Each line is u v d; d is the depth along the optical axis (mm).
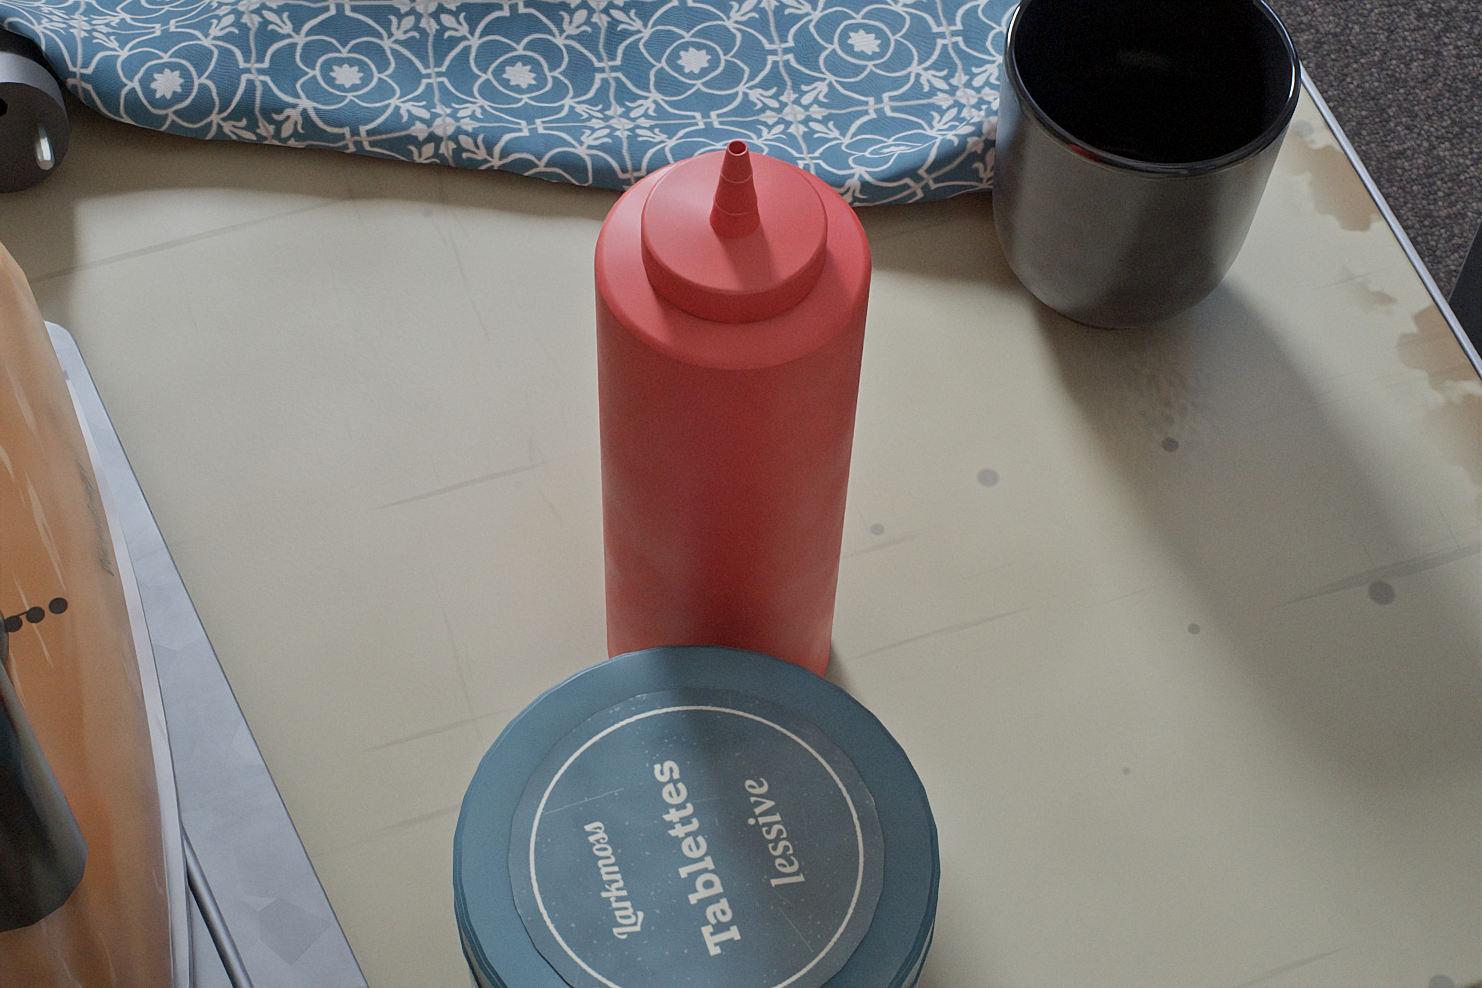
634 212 521
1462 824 626
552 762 546
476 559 661
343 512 668
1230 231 658
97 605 590
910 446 683
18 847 511
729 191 495
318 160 731
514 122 728
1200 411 691
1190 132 701
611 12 758
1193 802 628
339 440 680
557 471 676
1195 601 659
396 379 691
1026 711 640
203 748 618
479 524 666
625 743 549
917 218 725
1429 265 1816
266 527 664
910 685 644
